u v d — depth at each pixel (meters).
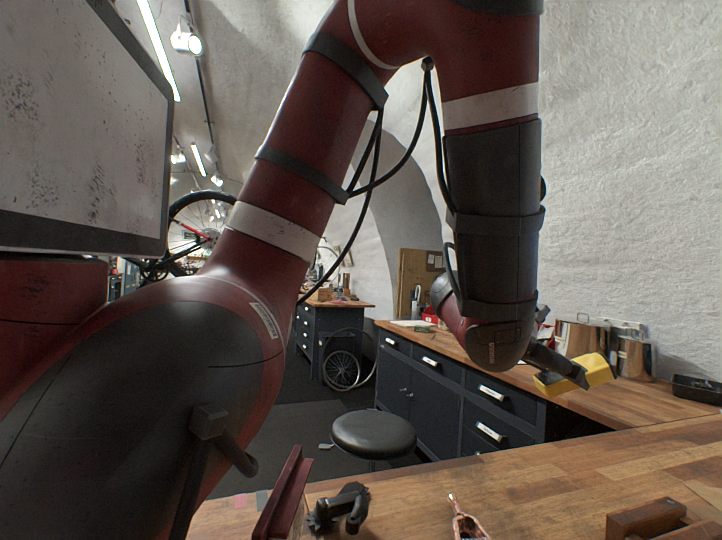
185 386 0.162
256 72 3.048
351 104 0.391
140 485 0.145
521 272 0.356
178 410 0.157
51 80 0.170
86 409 0.144
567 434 1.267
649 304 1.522
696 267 1.339
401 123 2.546
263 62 2.865
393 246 4.091
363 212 0.473
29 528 0.128
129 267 8.150
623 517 0.499
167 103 0.308
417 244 4.200
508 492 0.628
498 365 0.427
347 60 0.379
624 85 1.329
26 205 0.160
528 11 0.267
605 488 0.658
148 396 0.153
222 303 0.214
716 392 1.154
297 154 0.359
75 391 0.149
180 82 3.531
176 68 3.298
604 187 1.553
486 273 0.360
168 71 3.012
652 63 1.222
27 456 0.135
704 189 1.251
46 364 0.165
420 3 0.294
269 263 0.352
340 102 0.381
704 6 1.044
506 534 0.525
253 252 0.348
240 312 0.218
